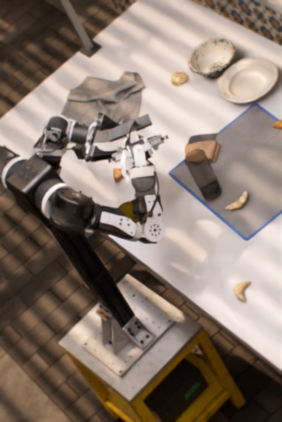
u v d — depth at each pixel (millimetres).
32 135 4001
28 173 3241
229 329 3217
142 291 3871
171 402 3856
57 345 4492
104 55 4129
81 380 4349
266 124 3641
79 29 4090
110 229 3186
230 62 3809
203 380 3918
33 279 4749
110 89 3965
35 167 3247
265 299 3235
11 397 4421
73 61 4169
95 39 4202
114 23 4221
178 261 3428
